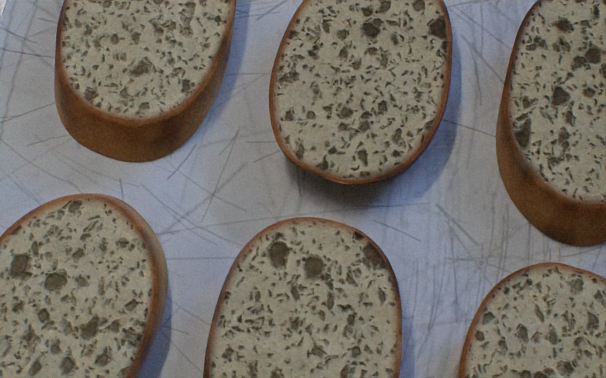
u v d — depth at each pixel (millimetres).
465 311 459
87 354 439
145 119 475
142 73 482
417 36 489
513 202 475
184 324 457
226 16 492
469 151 485
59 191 478
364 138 472
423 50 487
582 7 495
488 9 510
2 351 439
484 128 488
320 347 440
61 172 481
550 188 463
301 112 476
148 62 484
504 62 500
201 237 470
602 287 449
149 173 481
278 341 440
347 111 476
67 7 494
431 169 482
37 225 458
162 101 478
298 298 447
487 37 505
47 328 442
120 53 486
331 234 457
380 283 449
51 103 492
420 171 481
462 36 505
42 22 507
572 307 446
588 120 475
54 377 435
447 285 463
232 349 439
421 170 481
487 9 510
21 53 501
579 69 484
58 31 490
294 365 437
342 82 481
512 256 468
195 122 484
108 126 477
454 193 478
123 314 444
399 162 468
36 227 457
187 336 455
